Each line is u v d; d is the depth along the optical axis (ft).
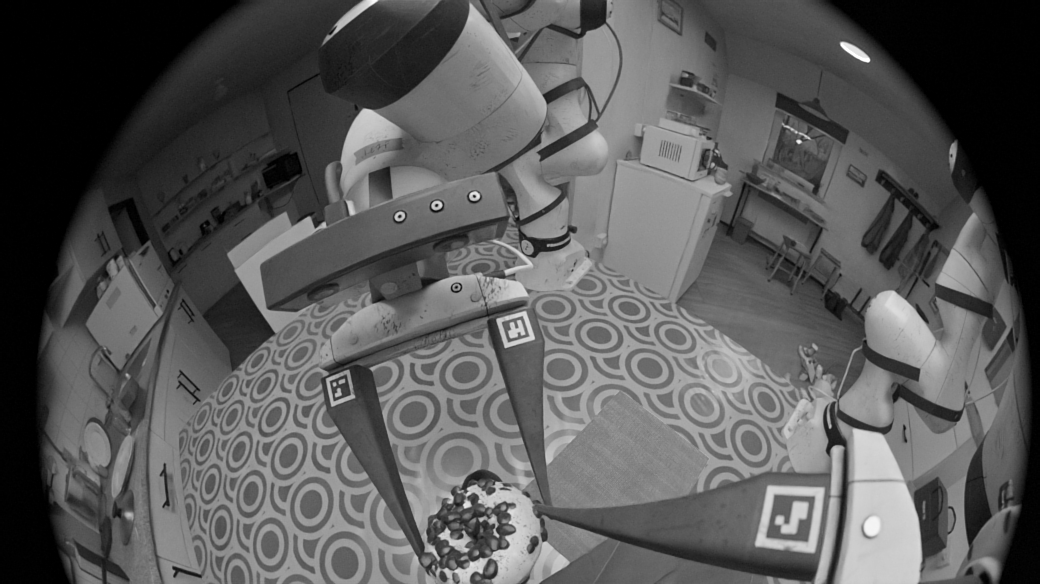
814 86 2.491
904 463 2.714
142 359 2.070
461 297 0.563
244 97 3.338
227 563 1.122
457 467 1.591
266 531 1.298
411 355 2.022
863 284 6.139
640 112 3.917
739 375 1.944
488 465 1.600
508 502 0.589
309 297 0.379
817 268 7.488
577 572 1.254
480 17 0.231
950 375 0.399
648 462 1.594
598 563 1.267
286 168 6.718
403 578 1.259
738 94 5.048
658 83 3.527
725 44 3.274
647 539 0.307
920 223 2.577
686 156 3.701
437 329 0.591
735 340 5.719
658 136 3.722
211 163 4.344
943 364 0.440
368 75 0.241
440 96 0.352
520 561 0.509
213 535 1.199
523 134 0.531
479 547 0.520
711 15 2.062
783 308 6.573
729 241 8.556
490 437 1.689
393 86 0.289
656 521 0.311
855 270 6.152
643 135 4.293
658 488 1.511
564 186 5.205
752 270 7.543
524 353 0.577
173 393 2.167
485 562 0.501
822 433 1.317
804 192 6.060
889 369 0.773
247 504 1.371
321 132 6.296
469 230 0.391
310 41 2.377
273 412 1.762
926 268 2.887
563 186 5.219
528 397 0.579
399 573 1.271
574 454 1.625
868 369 0.938
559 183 4.722
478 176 0.363
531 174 1.650
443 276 0.576
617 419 1.741
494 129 0.484
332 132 6.393
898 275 4.570
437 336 0.593
